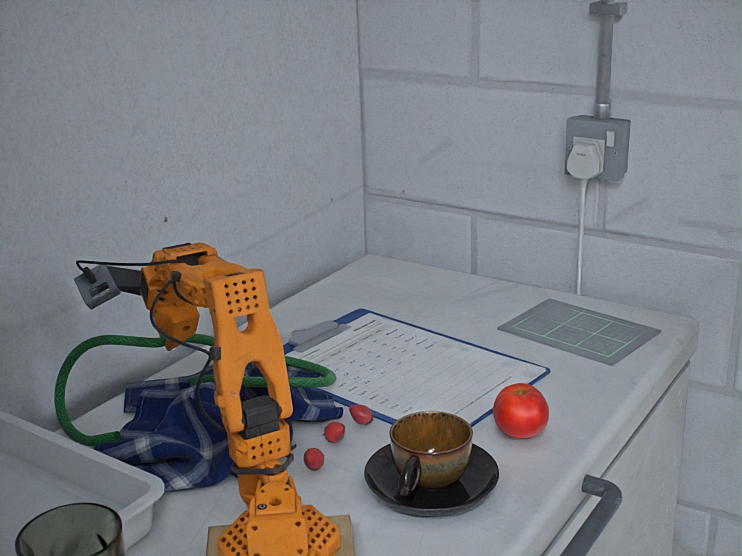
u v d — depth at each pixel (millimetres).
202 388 1110
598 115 1483
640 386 1220
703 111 1426
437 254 1763
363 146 1776
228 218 1501
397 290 1523
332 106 1678
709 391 1570
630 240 1557
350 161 1754
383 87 1707
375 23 1674
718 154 1435
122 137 1292
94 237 1283
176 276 936
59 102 1197
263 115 1527
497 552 927
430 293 1508
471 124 1638
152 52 1310
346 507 1001
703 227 1484
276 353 897
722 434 1580
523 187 1625
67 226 1242
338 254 1776
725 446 1584
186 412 1100
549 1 1496
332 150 1701
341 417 1169
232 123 1470
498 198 1657
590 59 1492
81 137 1235
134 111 1302
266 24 1494
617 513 1222
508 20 1542
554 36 1511
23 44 1139
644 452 1279
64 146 1215
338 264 1782
